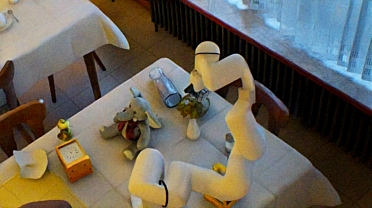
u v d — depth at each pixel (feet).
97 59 12.101
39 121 8.418
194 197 6.854
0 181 7.625
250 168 5.879
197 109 7.093
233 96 11.109
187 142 7.455
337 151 9.766
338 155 9.706
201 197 6.834
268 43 9.151
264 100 7.652
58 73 12.602
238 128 5.568
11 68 9.073
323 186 7.083
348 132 8.815
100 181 7.295
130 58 12.475
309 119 9.484
